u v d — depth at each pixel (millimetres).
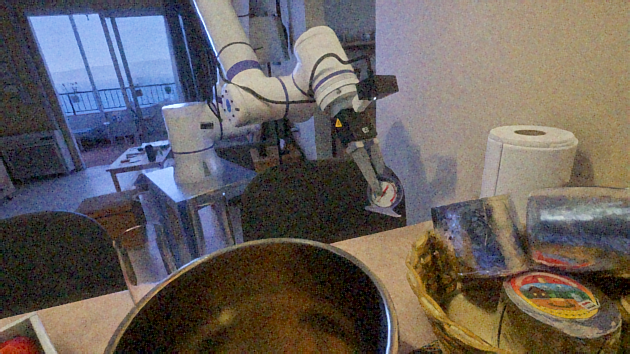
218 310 326
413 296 498
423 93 862
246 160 2865
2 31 3874
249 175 1193
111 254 729
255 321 351
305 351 359
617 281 367
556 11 491
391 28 963
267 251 328
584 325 297
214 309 323
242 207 815
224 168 1303
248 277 334
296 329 356
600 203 329
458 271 387
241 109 641
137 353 241
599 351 292
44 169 4327
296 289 342
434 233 462
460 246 382
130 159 3367
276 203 842
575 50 474
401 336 430
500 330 359
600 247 320
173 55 4430
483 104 664
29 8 3870
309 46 627
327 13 2354
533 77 546
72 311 531
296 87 696
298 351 361
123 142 6386
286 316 355
